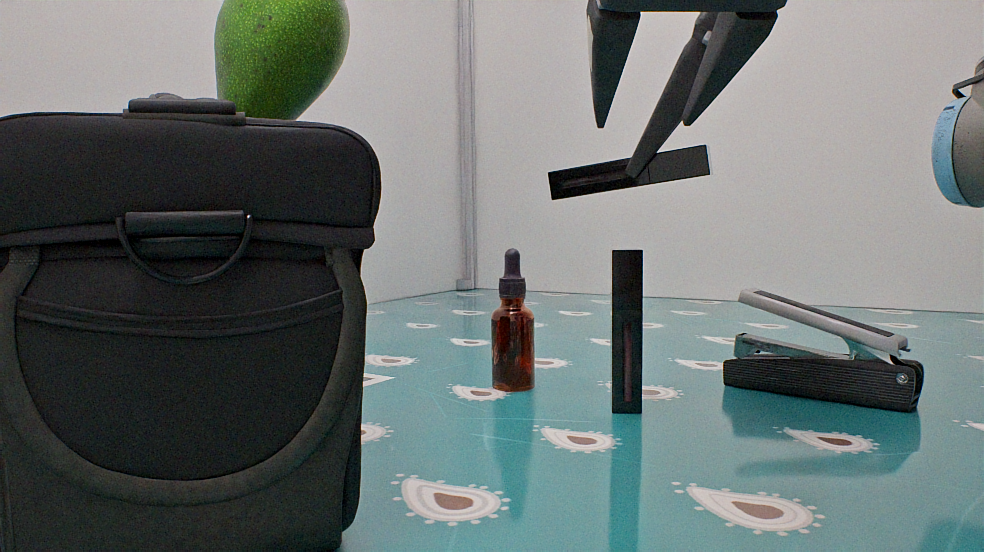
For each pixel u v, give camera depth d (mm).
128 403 253
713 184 1086
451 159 1276
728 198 1076
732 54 407
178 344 258
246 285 267
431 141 1228
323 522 284
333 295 278
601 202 1183
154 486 258
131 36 782
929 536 298
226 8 363
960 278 925
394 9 1138
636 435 447
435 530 317
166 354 257
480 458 410
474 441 441
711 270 1098
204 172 258
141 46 792
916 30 928
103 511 254
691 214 1107
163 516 262
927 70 925
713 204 1088
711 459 401
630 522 322
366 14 1087
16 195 239
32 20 695
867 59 962
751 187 1057
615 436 446
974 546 287
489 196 1295
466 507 342
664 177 491
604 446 427
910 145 944
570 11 1185
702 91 436
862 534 302
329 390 280
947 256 931
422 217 1215
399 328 877
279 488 276
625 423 473
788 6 1009
